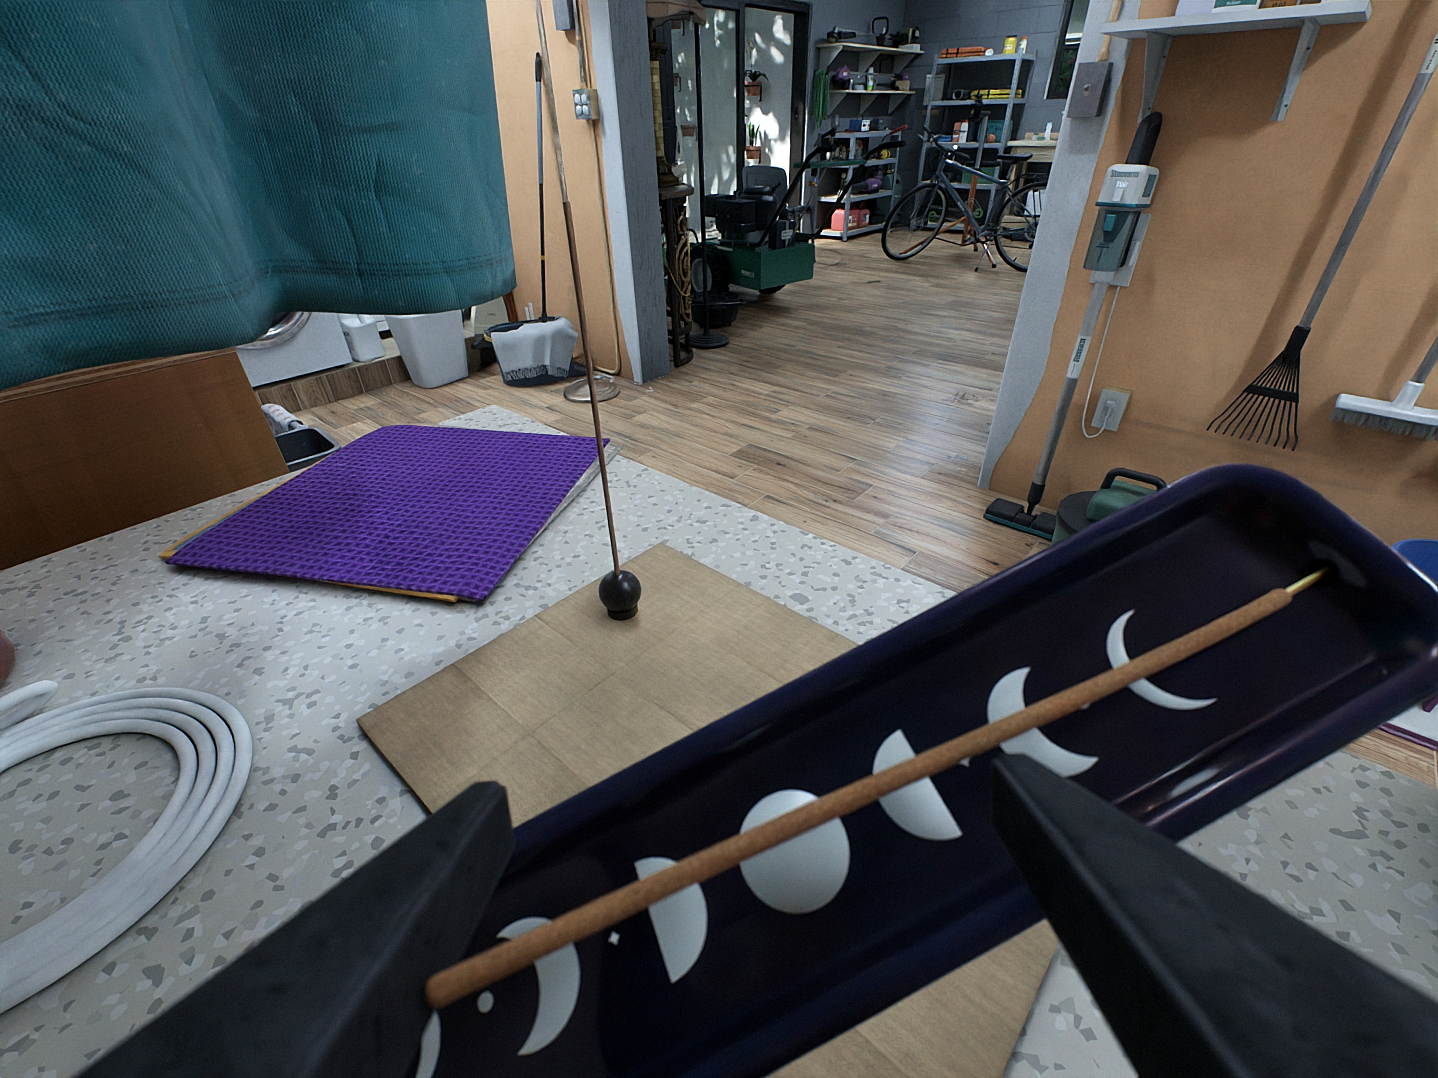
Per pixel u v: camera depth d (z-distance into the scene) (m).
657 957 0.113
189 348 0.220
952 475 2.456
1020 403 2.148
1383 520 1.675
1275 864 0.254
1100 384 1.967
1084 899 0.069
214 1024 0.057
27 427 0.480
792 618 0.376
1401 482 1.620
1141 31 1.431
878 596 0.399
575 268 0.275
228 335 0.224
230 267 0.221
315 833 0.272
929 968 0.098
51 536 0.511
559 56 2.778
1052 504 2.228
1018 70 6.257
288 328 2.934
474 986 0.071
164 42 0.202
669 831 0.123
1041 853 0.079
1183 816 0.102
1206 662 0.120
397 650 0.366
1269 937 0.058
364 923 0.069
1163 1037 0.056
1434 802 0.275
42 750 0.308
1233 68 1.497
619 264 3.094
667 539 0.457
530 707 0.323
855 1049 0.202
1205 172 1.605
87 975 0.228
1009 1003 0.212
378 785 0.292
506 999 0.114
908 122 7.488
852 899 0.112
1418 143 1.369
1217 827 0.267
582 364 3.606
